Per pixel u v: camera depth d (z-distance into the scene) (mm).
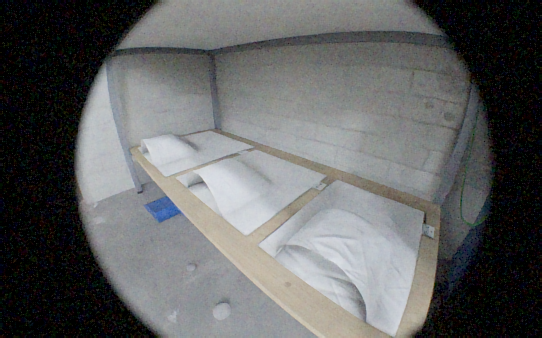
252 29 602
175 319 450
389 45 569
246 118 1166
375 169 748
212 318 469
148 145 703
